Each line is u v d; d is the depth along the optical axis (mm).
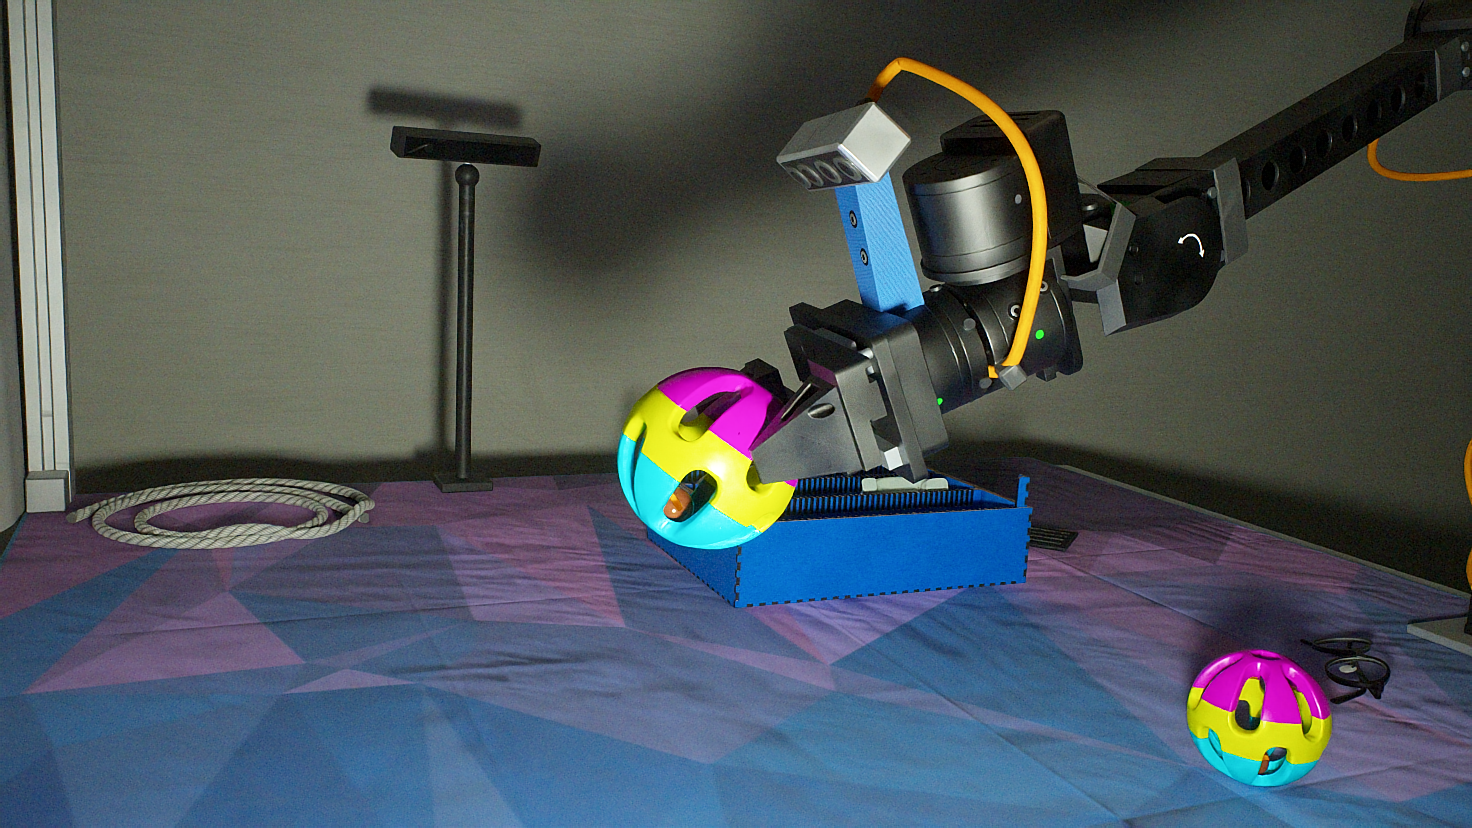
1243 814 719
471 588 1064
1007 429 2393
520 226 1937
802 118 2102
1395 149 2689
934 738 803
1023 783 745
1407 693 929
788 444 508
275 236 1794
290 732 762
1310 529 2787
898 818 693
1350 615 1119
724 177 2063
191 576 1057
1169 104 2416
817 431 502
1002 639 1004
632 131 1985
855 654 951
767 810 694
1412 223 2751
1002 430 2388
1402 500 2898
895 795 720
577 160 1956
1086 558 1267
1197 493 2626
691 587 1100
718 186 2061
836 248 2172
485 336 1945
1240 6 2446
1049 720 843
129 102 1689
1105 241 559
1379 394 2803
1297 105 718
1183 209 585
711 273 2083
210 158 1741
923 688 889
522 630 966
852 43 2116
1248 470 2676
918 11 2157
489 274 1931
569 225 1969
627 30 1953
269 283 1802
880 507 1179
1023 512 1153
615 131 1973
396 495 1382
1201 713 751
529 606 1025
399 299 1881
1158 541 1354
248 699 808
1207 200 614
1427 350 2843
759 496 525
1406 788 765
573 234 1974
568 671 886
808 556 1068
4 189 1176
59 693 802
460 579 1088
